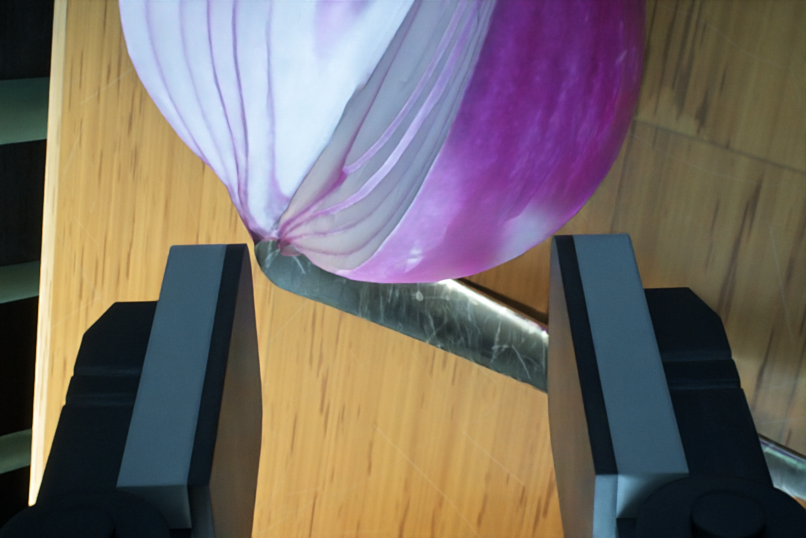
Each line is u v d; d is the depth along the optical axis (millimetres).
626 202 247
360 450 291
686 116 238
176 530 119
